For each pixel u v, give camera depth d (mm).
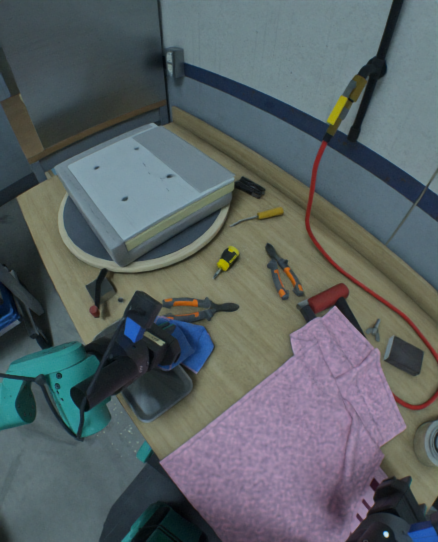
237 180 984
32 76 747
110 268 734
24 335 1469
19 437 1151
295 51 606
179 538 492
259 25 628
